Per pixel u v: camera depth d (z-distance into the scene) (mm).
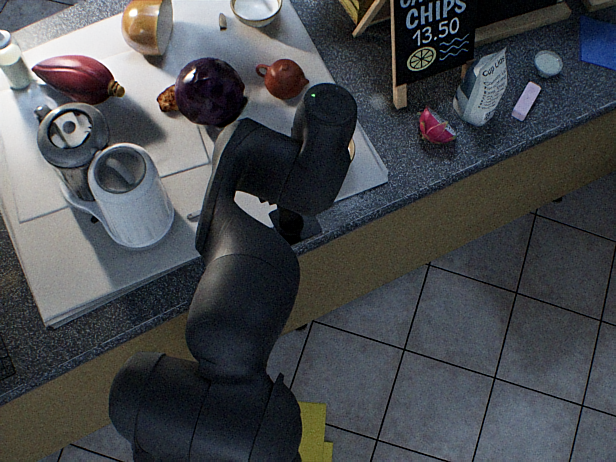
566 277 2651
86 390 1824
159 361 862
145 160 1417
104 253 1611
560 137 1927
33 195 1631
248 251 886
